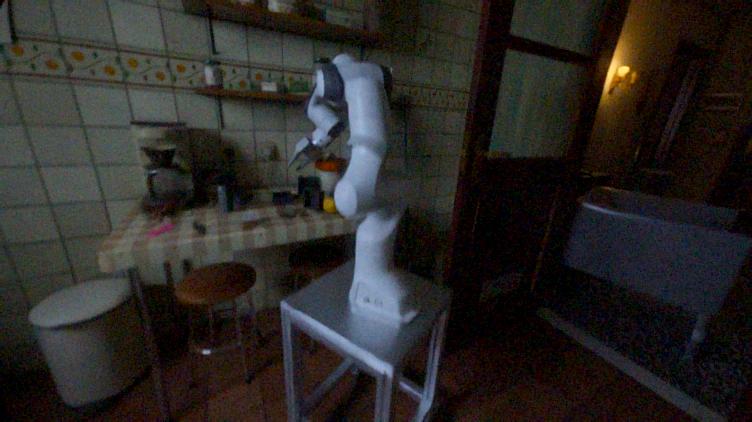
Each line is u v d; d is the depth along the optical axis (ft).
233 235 3.030
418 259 7.170
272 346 4.700
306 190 3.839
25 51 3.166
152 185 3.280
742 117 11.875
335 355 4.602
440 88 5.954
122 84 3.610
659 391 4.349
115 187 3.876
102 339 3.493
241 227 3.204
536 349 4.964
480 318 4.827
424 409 3.379
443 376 4.341
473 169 3.624
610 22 4.099
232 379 4.096
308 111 3.748
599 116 9.328
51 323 3.205
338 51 4.745
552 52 3.729
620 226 5.185
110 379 3.661
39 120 3.374
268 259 5.249
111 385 3.686
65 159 3.571
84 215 3.814
